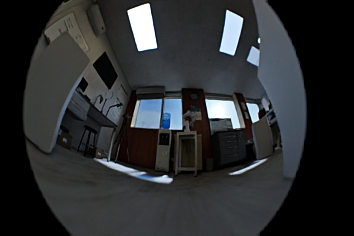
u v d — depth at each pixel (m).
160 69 2.535
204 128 2.339
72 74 0.351
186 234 0.100
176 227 0.143
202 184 0.687
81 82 1.002
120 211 0.183
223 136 1.658
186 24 1.316
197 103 2.754
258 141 0.986
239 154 1.366
